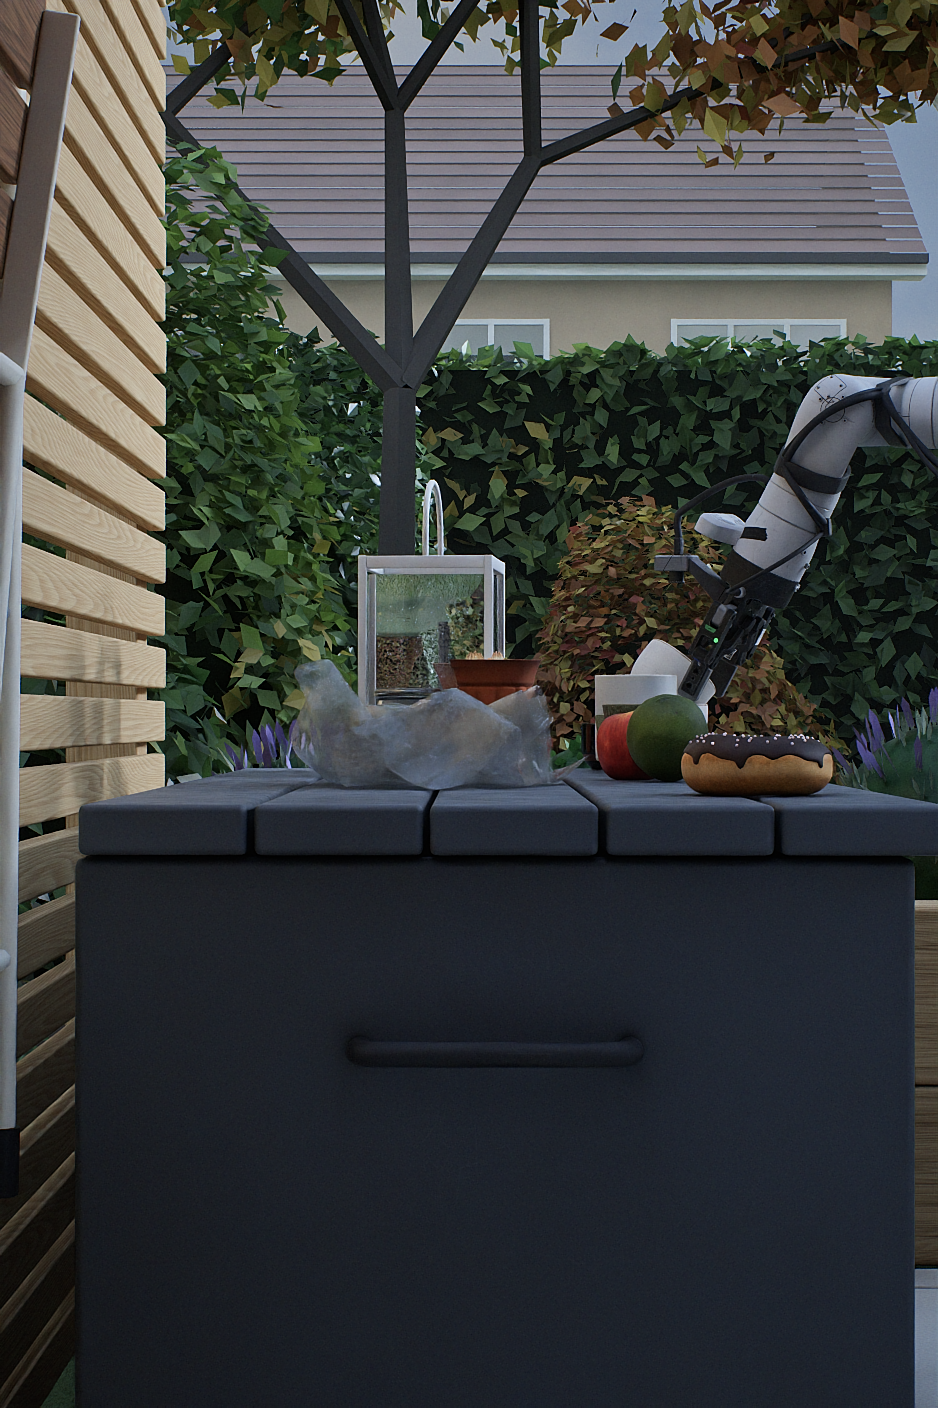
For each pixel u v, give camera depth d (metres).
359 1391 1.631
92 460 2.330
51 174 1.550
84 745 2.286
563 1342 1.631
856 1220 1.631
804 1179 1.631
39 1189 2.133
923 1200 2.871
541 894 1.632
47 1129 2.091
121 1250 1.632
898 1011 1.632
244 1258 1.632
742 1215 1.631
